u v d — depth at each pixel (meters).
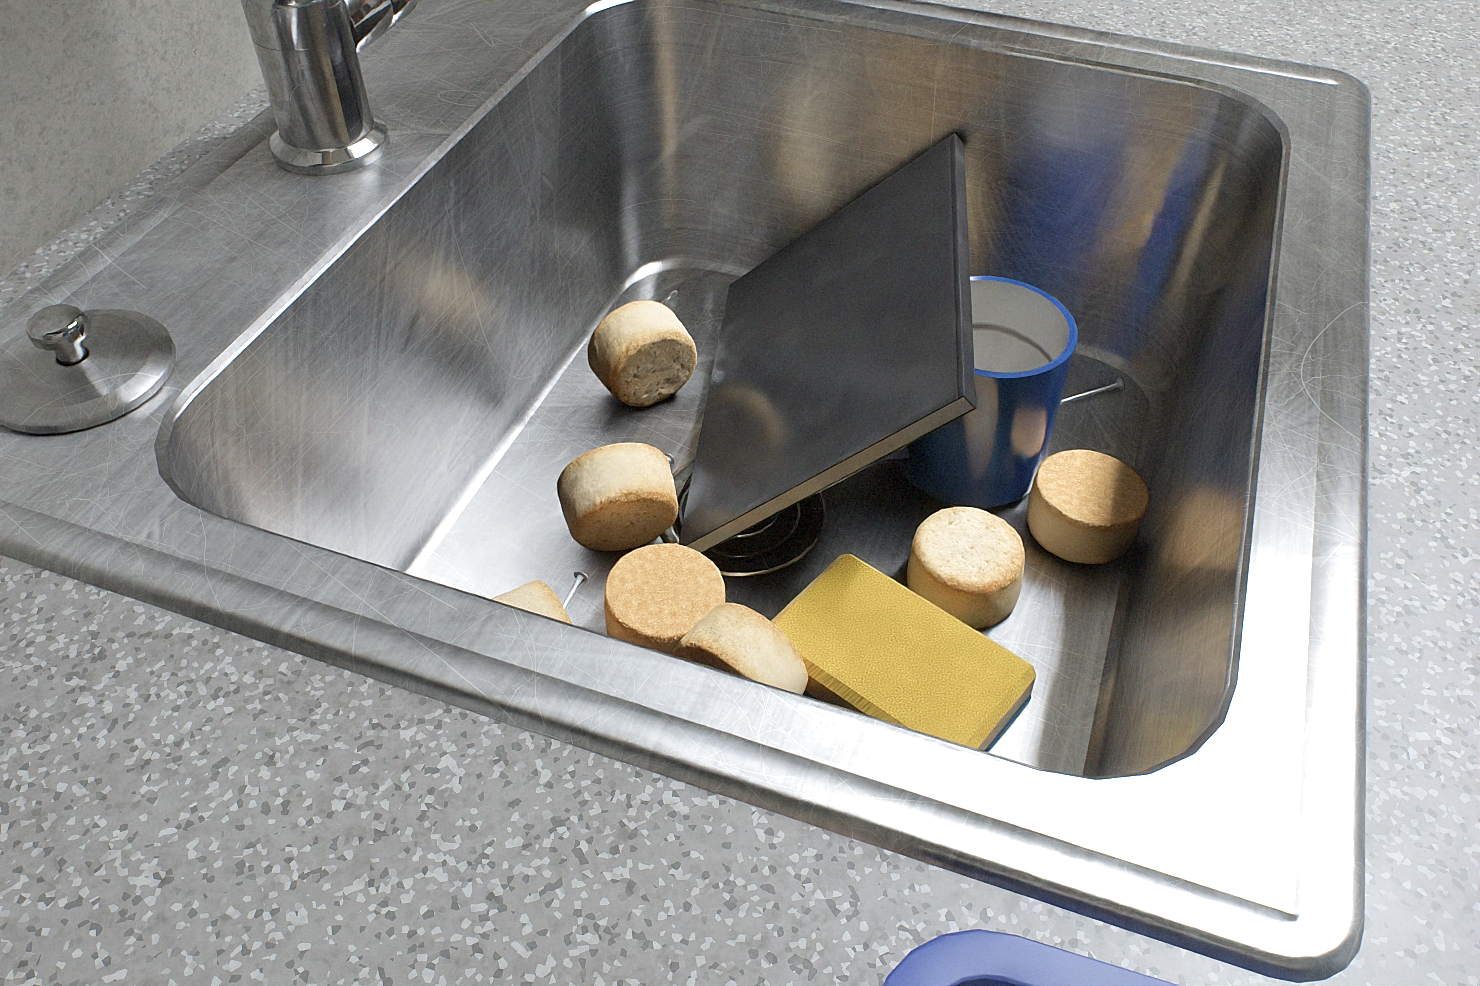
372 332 0.544
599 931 0.308
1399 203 0.547
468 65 0.622
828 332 0.634
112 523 0.399
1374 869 0.322
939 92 0.671
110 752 0.342
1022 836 0.324
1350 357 0.464
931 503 0.648
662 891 0.315
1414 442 0.437
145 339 0.455
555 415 0.693
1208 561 0.444
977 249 0.723
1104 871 0.316
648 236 0.781
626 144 0.735
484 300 0.629
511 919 0.309
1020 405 0.589
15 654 0.365
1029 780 0.336
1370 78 0.629
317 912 0.310
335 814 0.329
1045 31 0.655
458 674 0.357
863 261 0.656
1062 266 0.711
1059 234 0.699
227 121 0.585
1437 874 0.321
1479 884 0.319
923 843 0.322
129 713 0.351
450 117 0.585
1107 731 0.543
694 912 0.311
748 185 0.750
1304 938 0.304
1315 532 0.402
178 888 0.314
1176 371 0.691
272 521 0.505
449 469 0.631
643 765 0.340
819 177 0.729
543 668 0.361
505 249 0.639
